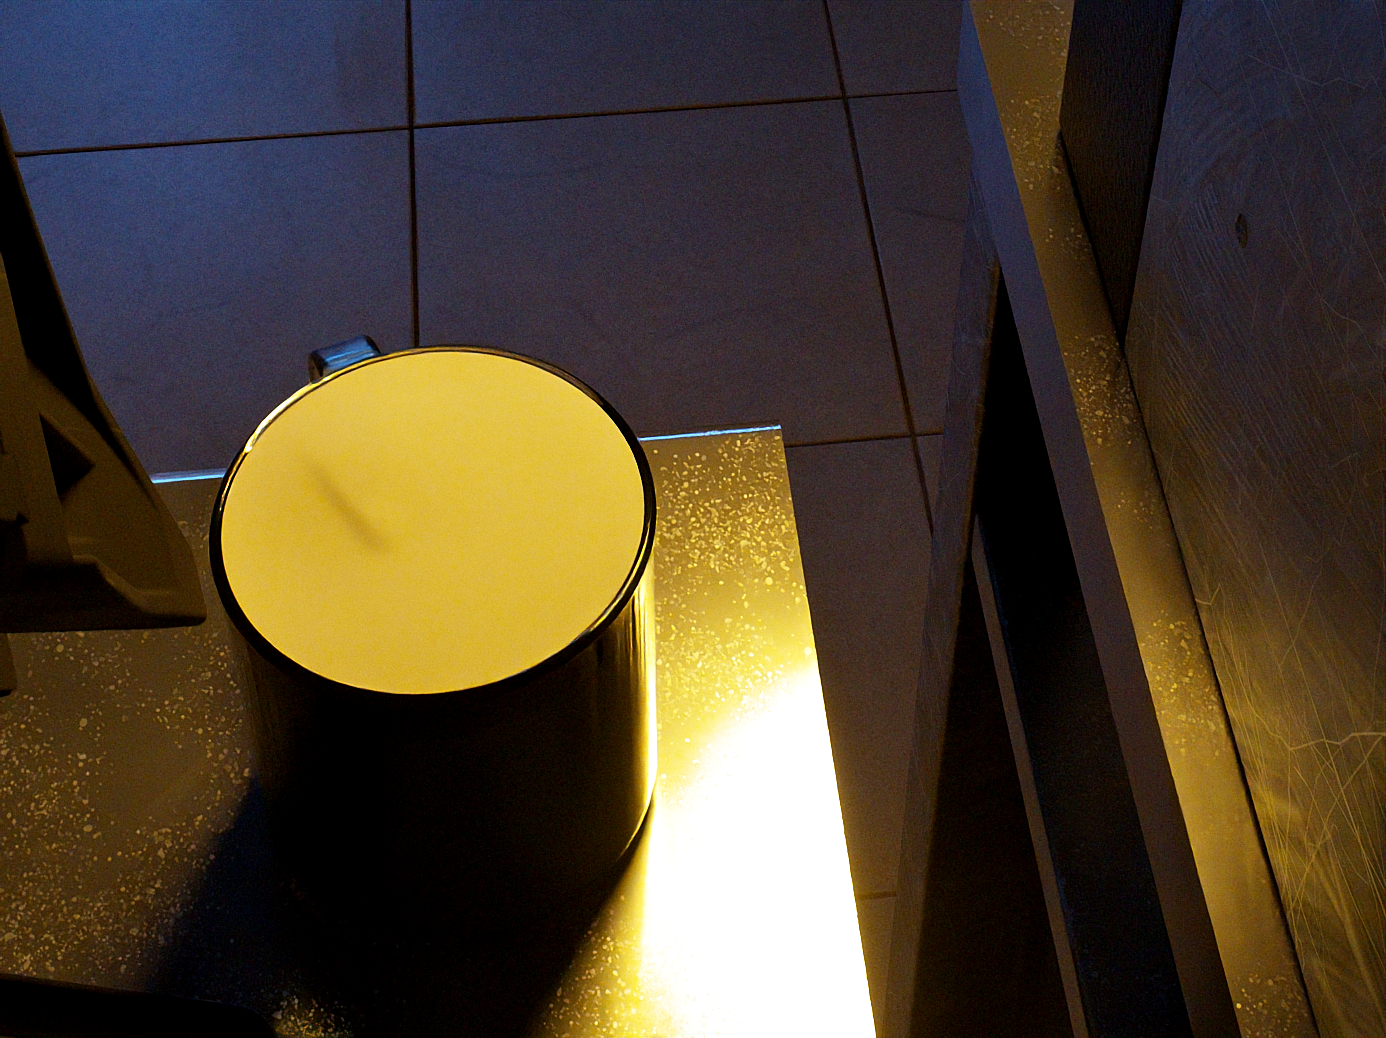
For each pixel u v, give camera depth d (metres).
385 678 0.469
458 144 1.935
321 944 0.529
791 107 1.979
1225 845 0.510
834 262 1.862
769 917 0.537
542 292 1.829
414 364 0.524
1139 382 0.588
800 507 1.698
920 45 2.037
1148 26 0.558
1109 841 0.681
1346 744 0.452
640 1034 0.518
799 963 0.530
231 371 1.765
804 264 1.859
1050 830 0.683
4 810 0.549
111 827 0.547
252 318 1.801
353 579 0.484
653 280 1.842
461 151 1.929
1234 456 0.512
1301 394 0.465
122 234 1.854
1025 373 0.723
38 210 1.868
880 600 1.647
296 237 1.859
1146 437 0.585
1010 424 0.737
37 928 0.529
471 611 0.479
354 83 1.981
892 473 1.722
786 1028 0.520
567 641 0.477
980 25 0.687
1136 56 0.571
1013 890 0.915
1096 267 0.624
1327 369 0.449
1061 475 0.612
